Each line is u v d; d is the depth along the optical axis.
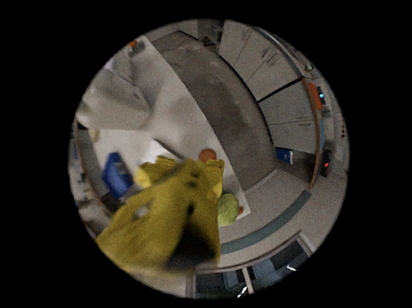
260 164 1.232
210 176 0.083
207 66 0.714
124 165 0.190
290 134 0.617
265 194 1.009
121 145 0.170
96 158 0.388
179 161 0.189
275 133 0.878
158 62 0.100
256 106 0.958
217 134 1.053
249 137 1.092
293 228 0.312
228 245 0.585
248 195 1.219
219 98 0.911
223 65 0.712
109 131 0.144
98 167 0.404
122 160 0.184
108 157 0.141
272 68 0.271
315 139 0.291
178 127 0.179
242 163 1.196
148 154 0.178
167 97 0.153
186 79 0.777
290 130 0.590
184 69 0.704
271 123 0.853
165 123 0.173
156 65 0.104
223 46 0.353
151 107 0.155
